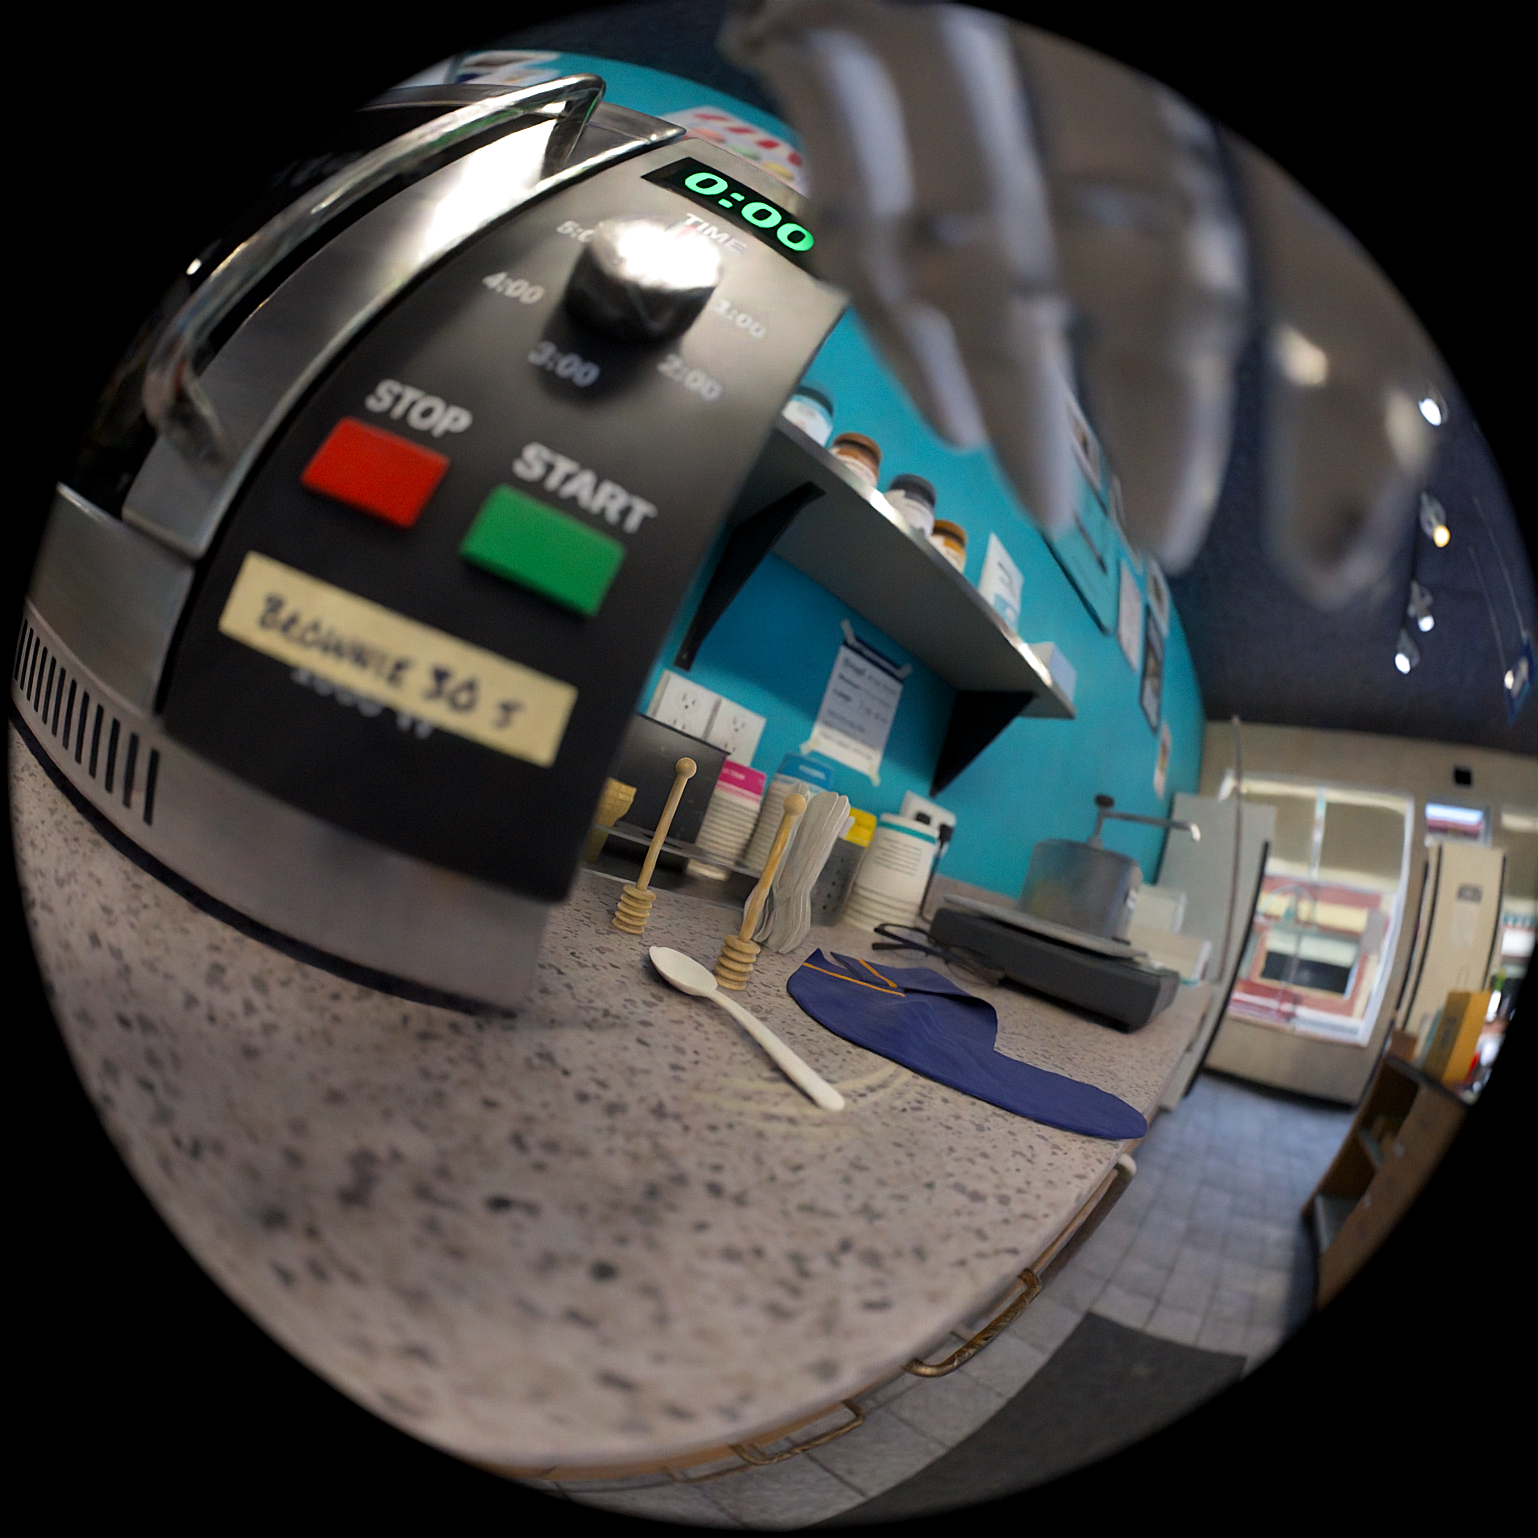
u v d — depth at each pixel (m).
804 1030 0.211
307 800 0.068
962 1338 0.187
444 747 0.086
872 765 0.904
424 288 0.058
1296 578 1.529
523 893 0.098
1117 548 1.703
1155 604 2.021
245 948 0.067
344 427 0.057
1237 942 1.854
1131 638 1.751
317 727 0.068
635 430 0.100
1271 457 1.073
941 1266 0.065
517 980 0.114
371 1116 0.055
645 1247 0.058
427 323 0.063
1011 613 0.812
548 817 0.100
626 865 0.444
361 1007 0.086
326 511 0.062
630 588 0.106
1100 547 1.506
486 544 0.083
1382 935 1.429
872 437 0.851
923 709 0.976
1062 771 1.394
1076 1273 0.595
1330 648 1.705
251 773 0.059
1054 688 0.840
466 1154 0.062
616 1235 0.059
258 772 0.060
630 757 0.484
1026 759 1.243
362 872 0.089
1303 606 1.646
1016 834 1.248
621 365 0.095
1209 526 1.717
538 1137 0.080
